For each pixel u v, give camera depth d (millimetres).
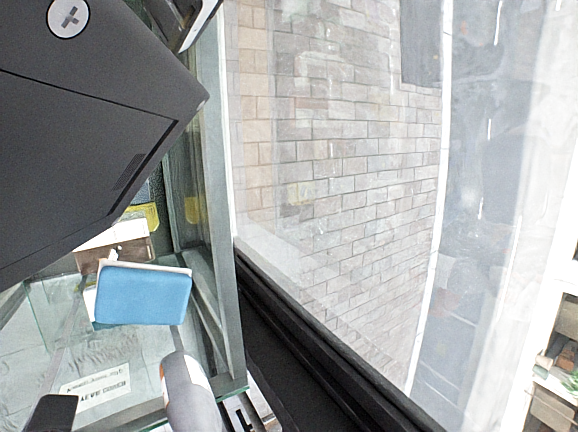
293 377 508
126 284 257
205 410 253
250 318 706
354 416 401
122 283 255
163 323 284
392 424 351
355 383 421
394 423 347
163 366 302
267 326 671
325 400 450
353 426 396
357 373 435
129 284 258
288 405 444
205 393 274
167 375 287
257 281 776
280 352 579
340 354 479
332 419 412
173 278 283
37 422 231
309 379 500
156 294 274
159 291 275
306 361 527
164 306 280
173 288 282
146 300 270
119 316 258
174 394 260
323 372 494
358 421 393
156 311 277
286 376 511
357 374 433
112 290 251
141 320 270
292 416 422
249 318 706
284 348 591
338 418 413
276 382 497
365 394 400
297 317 606
